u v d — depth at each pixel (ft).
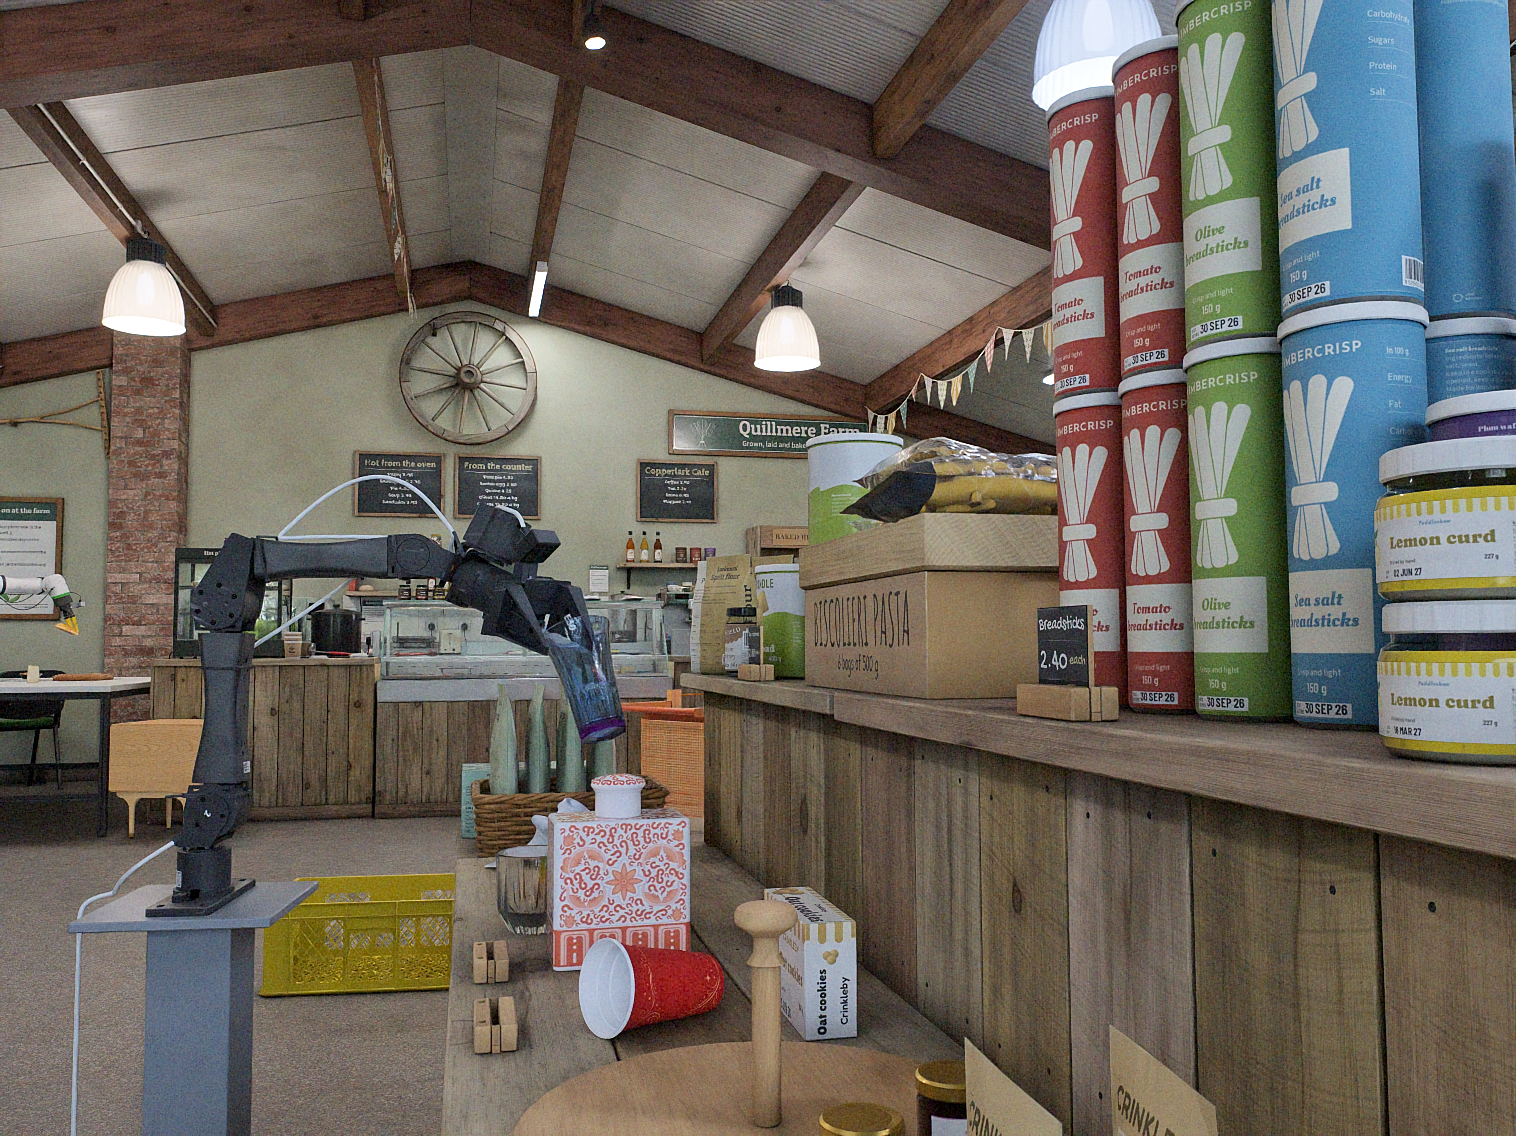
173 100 19.459
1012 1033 2.943
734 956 4.134
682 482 32.675
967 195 19.172
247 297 29.834
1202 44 2.578
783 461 33.421
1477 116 2.361
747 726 5.782
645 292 30.498
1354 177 2.245
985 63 17.047
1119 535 2.994
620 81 18.209
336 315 30.472
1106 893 2.513
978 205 19.305
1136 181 2.845
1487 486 1.587
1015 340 27.406
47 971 11.883
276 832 20.689
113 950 12.693
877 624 3.941
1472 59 2.368
